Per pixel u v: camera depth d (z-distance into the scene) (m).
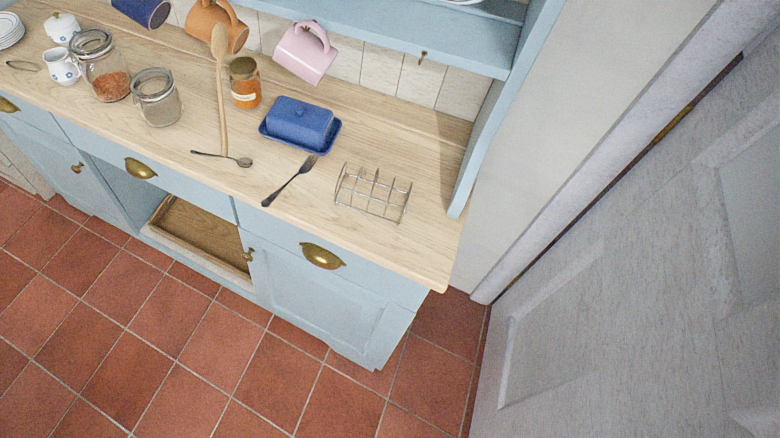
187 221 1.672
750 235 0.544
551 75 0.822
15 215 1.848
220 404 1.369
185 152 0.943
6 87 1.105
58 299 1.605
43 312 1.576
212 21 0.798
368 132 0.965
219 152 0.940
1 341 1.514
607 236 0.873
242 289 1.519
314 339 1.487
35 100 1.069
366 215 0.827
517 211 1.137
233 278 1.526
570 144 0.911
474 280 1.489
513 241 1.234
